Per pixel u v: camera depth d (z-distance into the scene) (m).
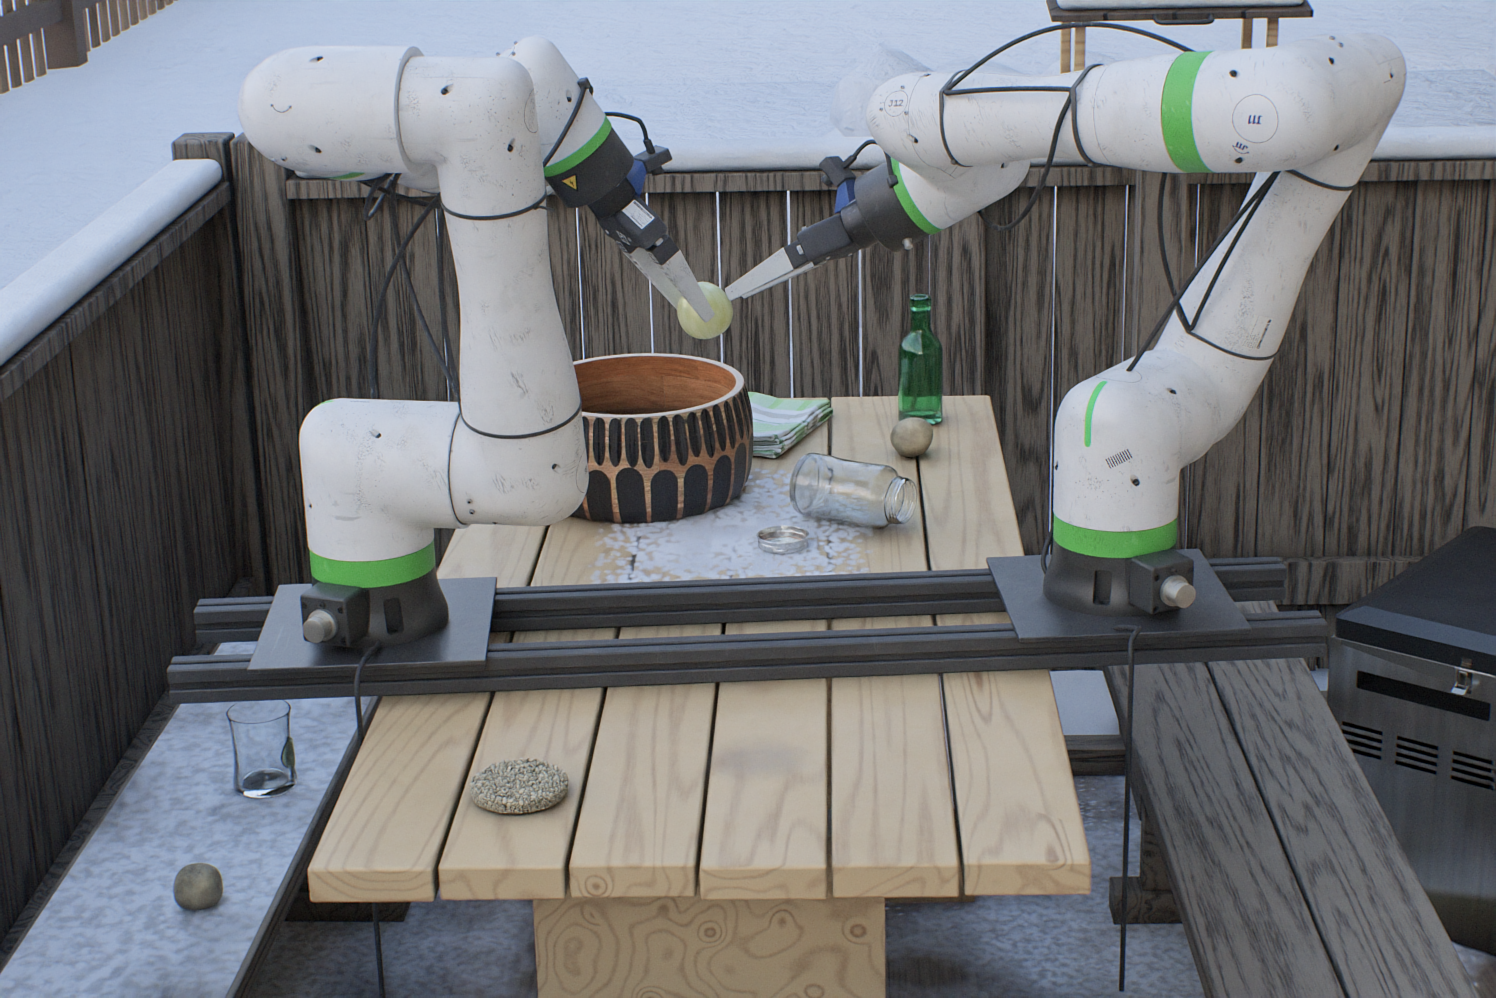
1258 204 2.606
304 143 2.356
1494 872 3.446
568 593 2.759
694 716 2.525
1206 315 2.688
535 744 2.468
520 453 2.503
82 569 3.412
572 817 2.309
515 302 2.431
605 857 2.229
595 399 3.313
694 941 2.392
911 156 2.665
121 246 3.464
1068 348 4.158
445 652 2.585
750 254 4.121
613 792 2.358
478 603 2.719
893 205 2.794
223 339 4.150
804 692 2.578
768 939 2.389
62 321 3.194
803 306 4.148
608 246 4.125
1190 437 2.645
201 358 4.065
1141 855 3.599
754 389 4.197
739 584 2.781
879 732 2.477
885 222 2.805
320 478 2.565
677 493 3.079
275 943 3.603
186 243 3.980
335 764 3.137
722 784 2.369
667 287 2.982
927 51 10.023
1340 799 2.975
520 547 3.027
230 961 2.658
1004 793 2.336
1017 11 11.116
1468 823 3.452
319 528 2.588
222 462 4.195
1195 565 2.781
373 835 2.281
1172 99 2.439
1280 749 3.116
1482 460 4.200
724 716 2.524
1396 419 4.182
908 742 2.452
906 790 2.347
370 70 2.336
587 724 2.512
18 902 3.128
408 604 2.613
